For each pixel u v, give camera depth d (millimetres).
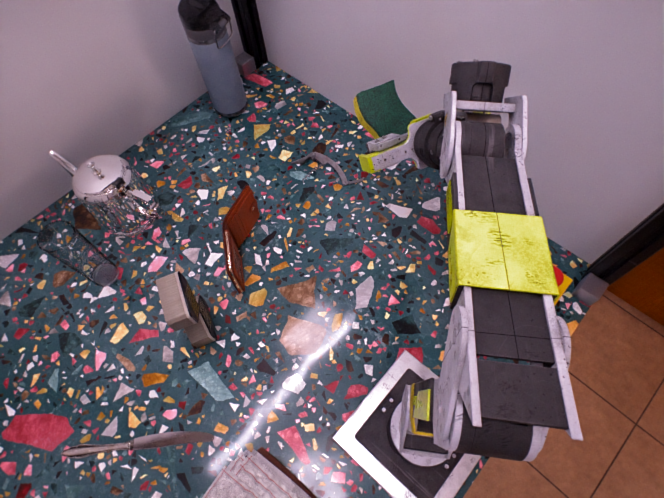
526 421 243
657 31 480
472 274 304
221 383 730
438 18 661
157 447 683
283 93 1037
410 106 843
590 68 557
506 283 299
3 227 862
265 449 678
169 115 1006
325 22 843
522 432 286
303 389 721
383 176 915
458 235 326
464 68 441
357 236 851
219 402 716
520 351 271
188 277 823
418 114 843
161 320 785
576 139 643
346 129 978
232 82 921
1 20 661
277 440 687
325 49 901
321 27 861
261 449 676
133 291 814
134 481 668
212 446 686
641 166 603
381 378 714
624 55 519
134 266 838
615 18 499
